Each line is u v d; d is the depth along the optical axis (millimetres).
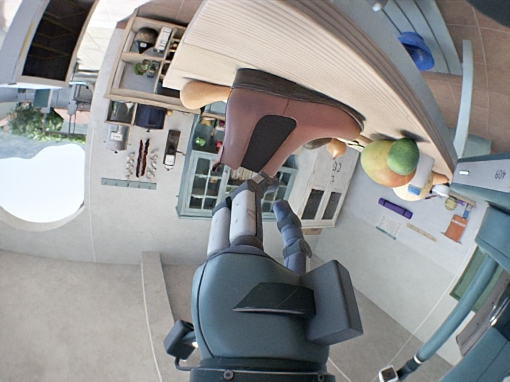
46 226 1707
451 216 2060
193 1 1065
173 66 311
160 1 1038
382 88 183
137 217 2262
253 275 75
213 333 60
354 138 364
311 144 645
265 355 55
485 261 284
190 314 2009
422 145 344
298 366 52
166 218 2460
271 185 151
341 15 117
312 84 261
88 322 1327
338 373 1570
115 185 1926
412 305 2321
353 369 1620
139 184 2131
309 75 229
